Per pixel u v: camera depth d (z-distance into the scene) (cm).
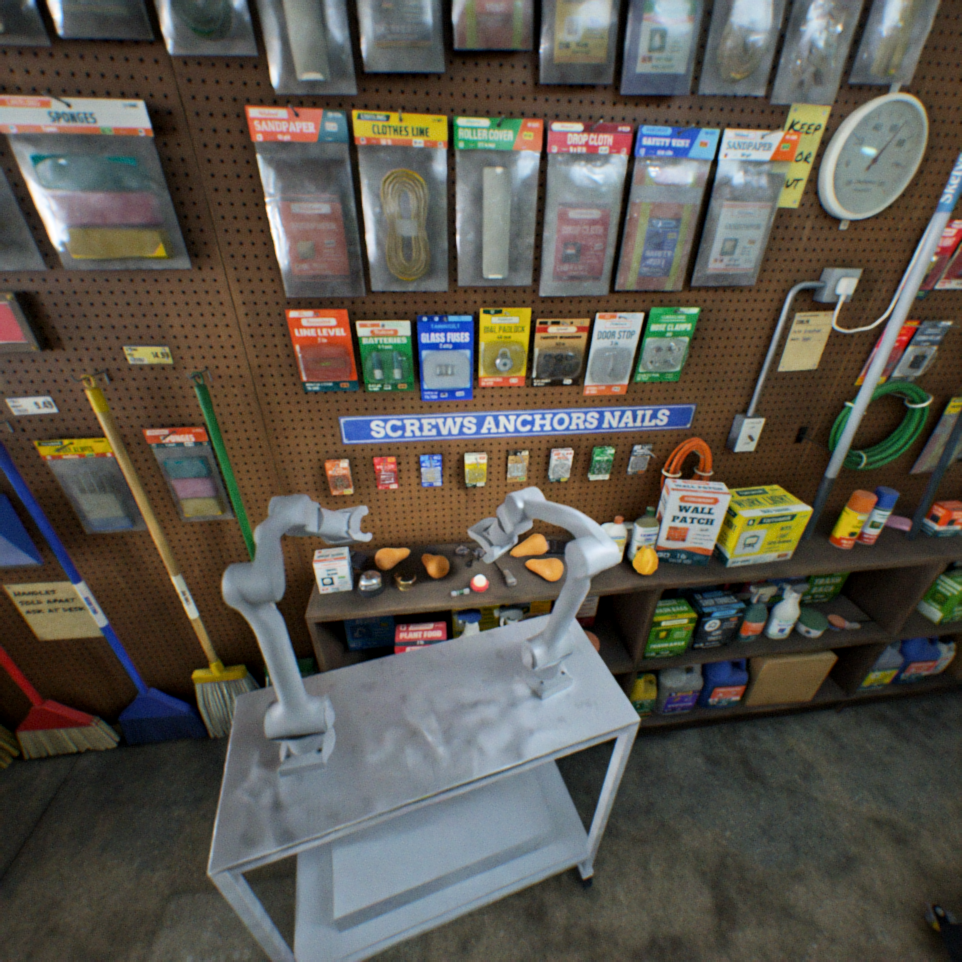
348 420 122.4
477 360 119.2
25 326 98.9
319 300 106.5
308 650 165.6
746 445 140.3
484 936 130.3
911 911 136.5
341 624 156.7
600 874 143.2
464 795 134.2
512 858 127.7
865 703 194.8
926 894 140.0
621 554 139.9
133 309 102.0
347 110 89.7
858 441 151.7
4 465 108.5
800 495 160.7
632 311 118.3
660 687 173.7
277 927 131.3
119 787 163.0
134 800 159.4
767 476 153.9
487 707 98.7
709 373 130.8
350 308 108.3
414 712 97.5
